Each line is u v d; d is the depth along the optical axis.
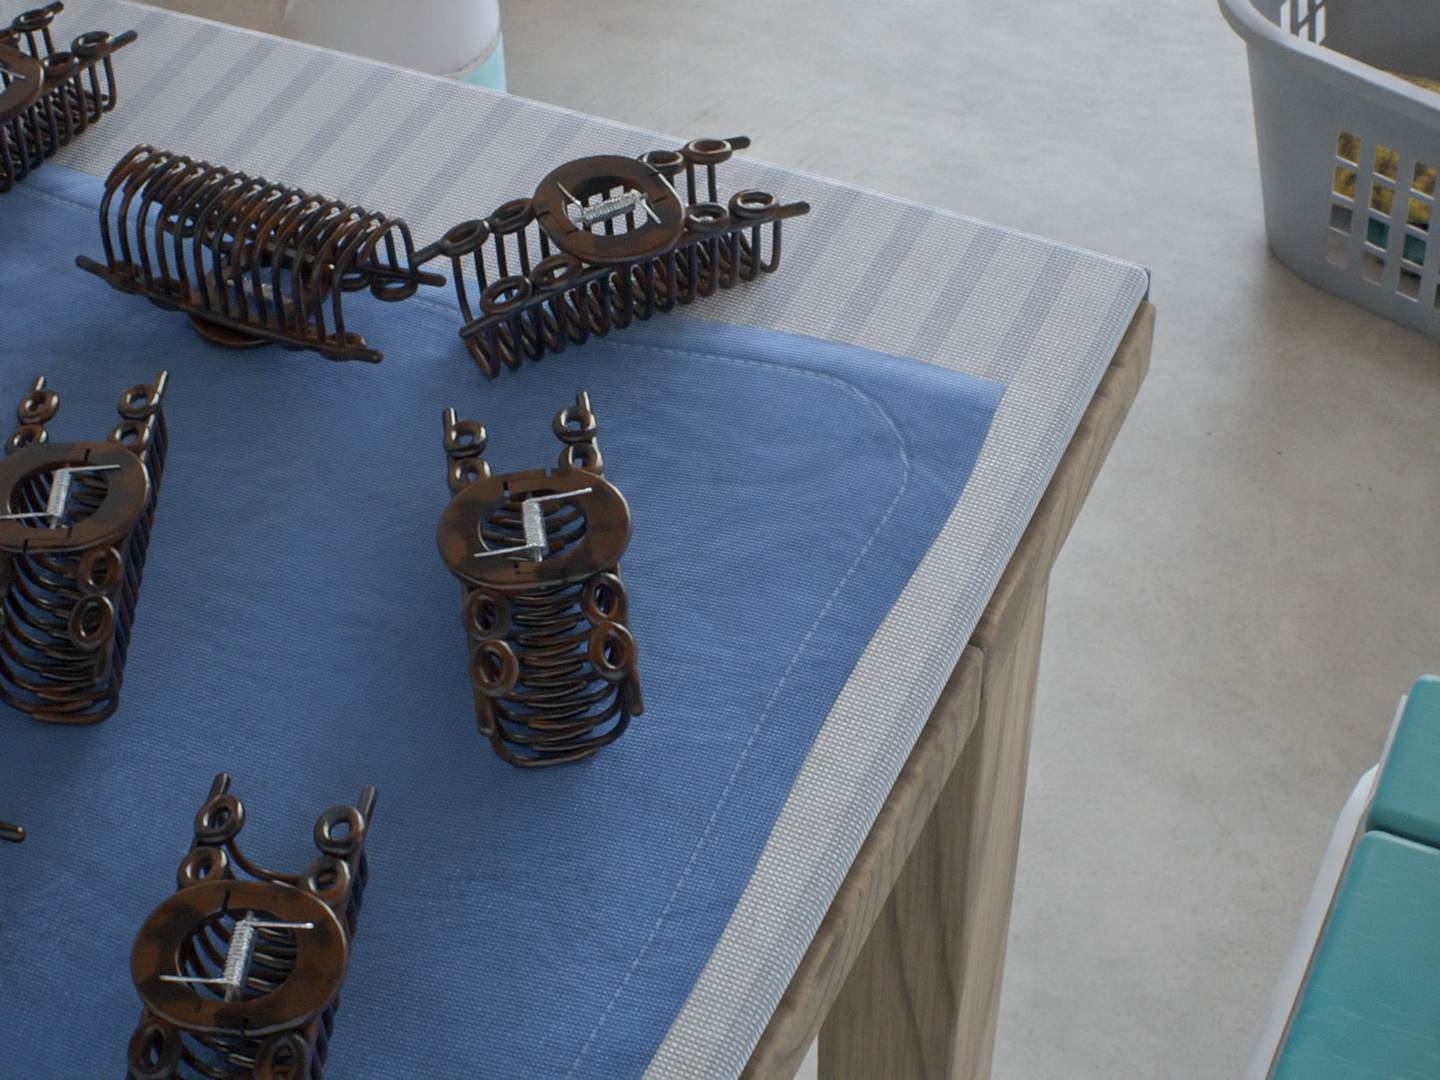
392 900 0.573
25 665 0.620
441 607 0.636
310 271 0.723
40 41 0.822
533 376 0.696
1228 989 1.552
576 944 0.563
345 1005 0.553
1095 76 2.227
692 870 0.577
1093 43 2.263
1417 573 1.795
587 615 0.587
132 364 0.704
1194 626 1.766
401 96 0.791
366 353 0.685
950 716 0.623
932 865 0.848
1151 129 2.171
